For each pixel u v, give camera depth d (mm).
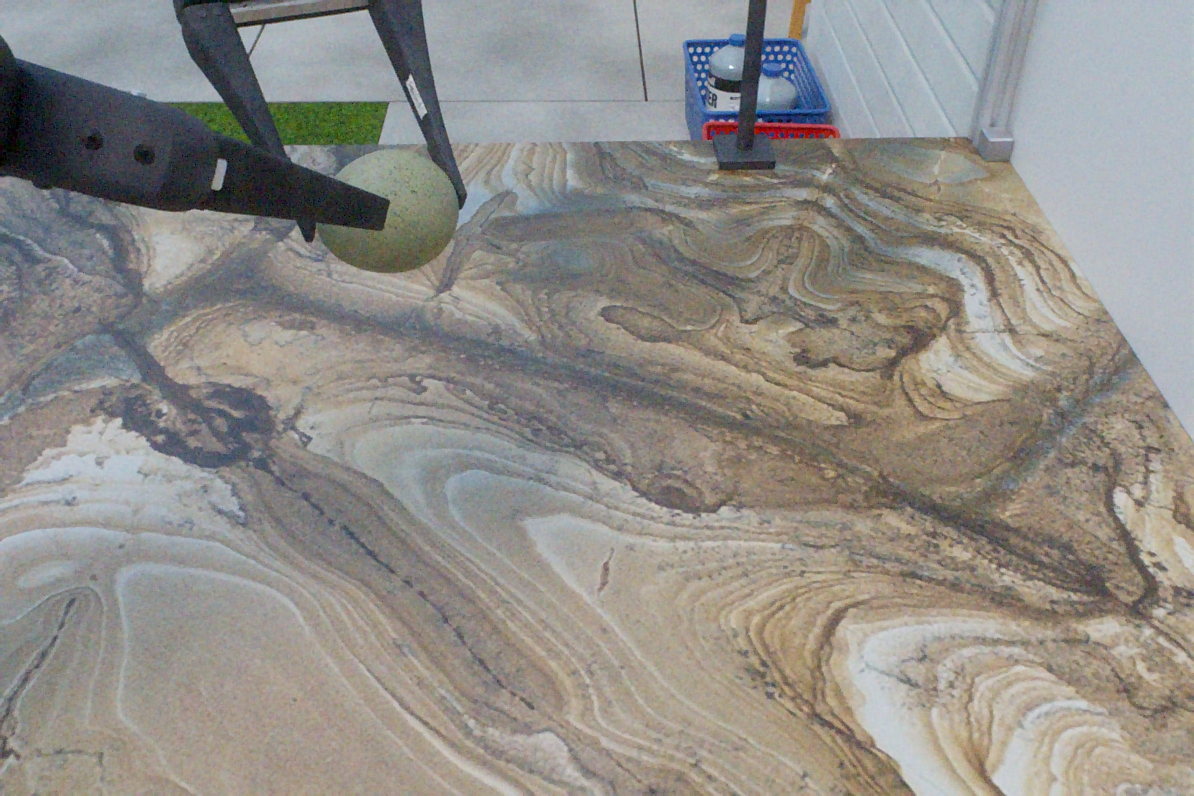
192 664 754
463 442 921
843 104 2832
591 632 777
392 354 1007
